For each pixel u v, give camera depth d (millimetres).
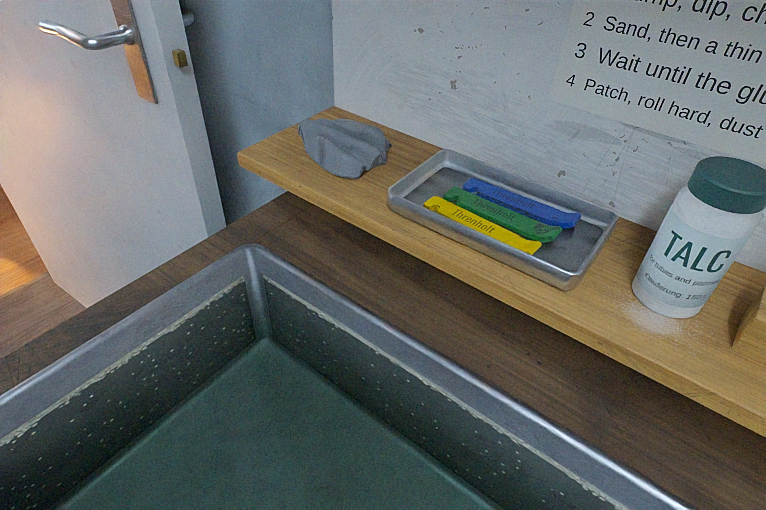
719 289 425
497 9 471
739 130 401
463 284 541
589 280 427
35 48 870
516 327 497
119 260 1199
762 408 340
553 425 405
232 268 550
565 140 494
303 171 540
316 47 664
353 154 541
